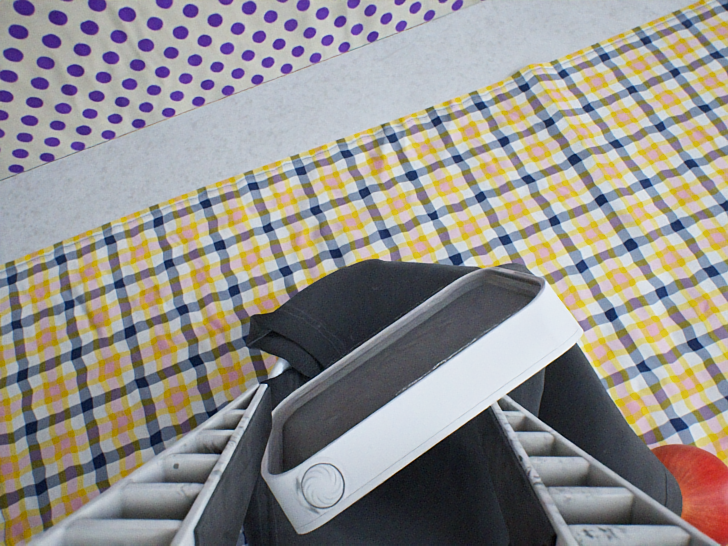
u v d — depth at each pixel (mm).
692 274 465
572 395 286
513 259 486
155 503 105
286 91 587
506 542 279
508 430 129
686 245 476
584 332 455
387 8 569
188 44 517
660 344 445
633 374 438
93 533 94
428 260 493
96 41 479
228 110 584
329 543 281
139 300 505
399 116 560
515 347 140
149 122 584
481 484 282
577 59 565
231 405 144
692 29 566
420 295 315
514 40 584
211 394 464
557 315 143
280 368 311
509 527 121
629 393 433
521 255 487
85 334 497
